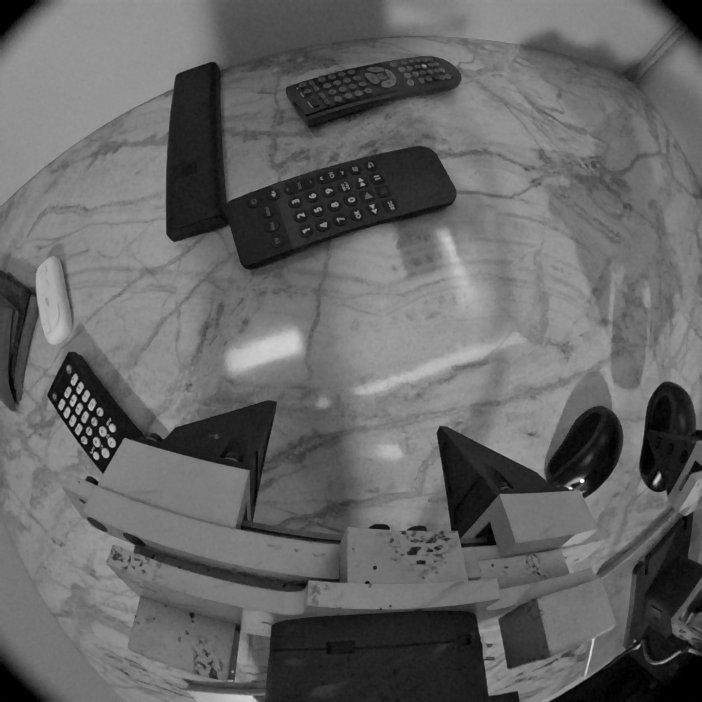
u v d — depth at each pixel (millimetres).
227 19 187
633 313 250
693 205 271
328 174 225
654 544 221
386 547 66
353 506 230
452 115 257
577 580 68
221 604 56
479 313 243
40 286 215
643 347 248
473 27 249
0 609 118
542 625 53
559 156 259
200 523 70
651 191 265
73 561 213
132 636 51
